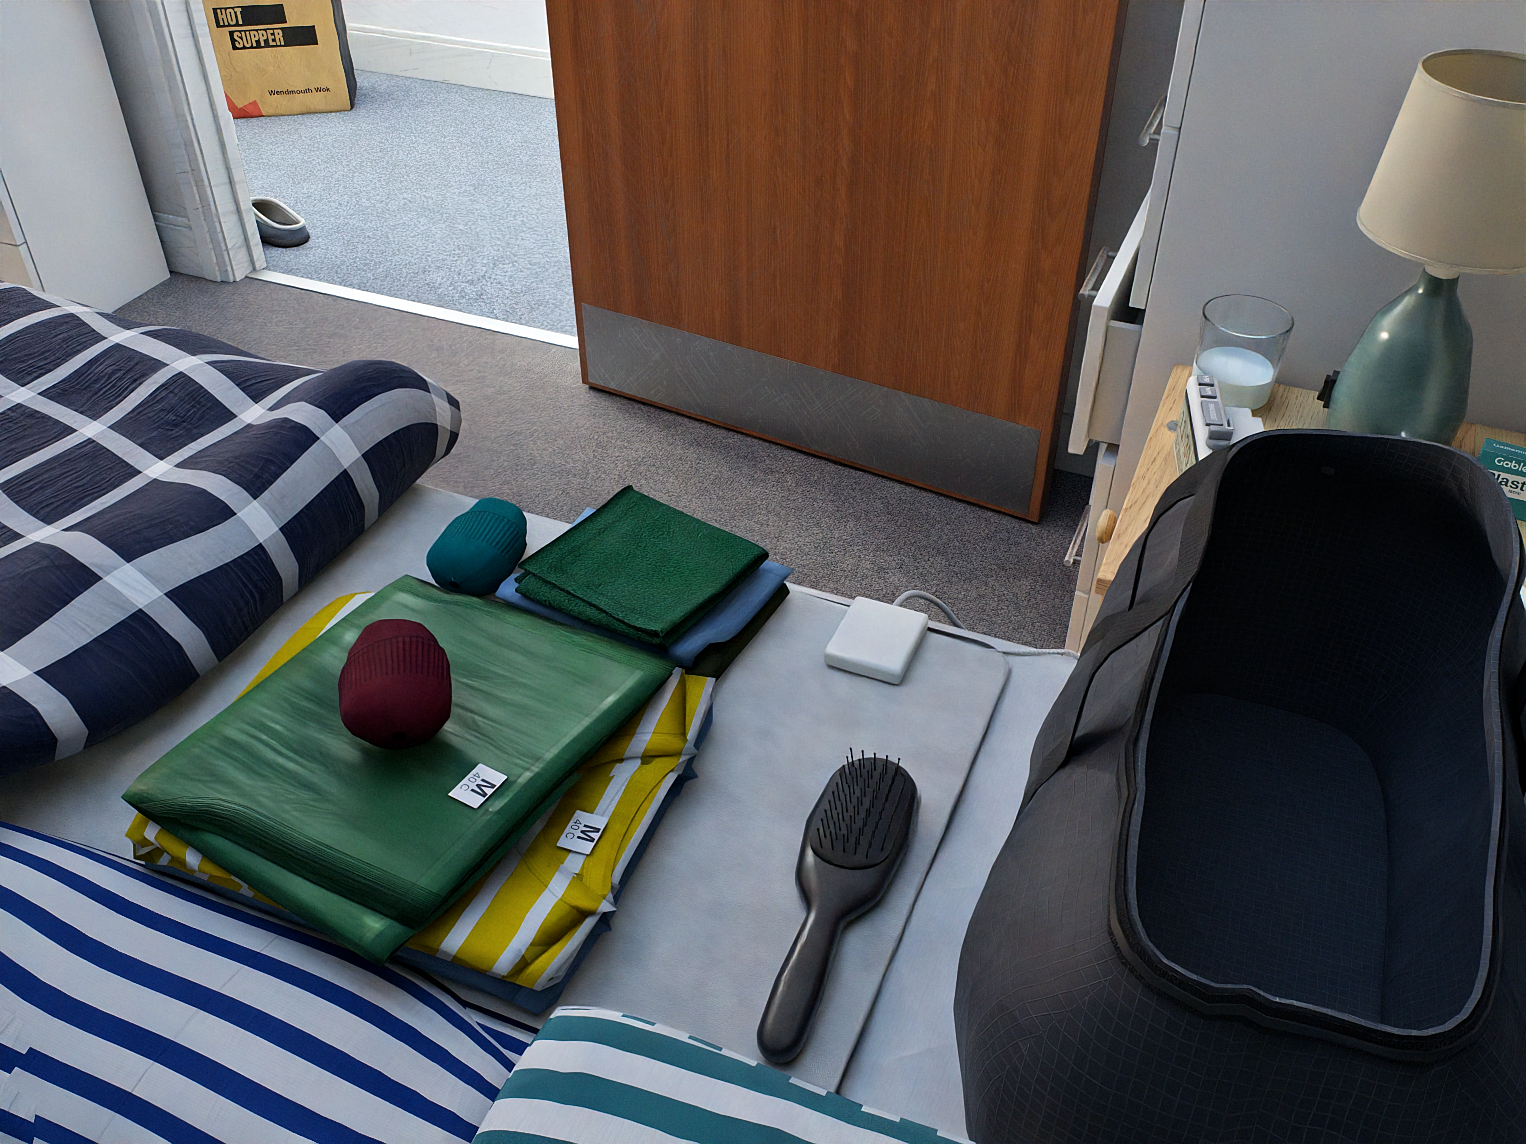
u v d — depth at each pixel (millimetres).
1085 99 1627
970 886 848
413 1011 751
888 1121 511
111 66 2457
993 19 1627
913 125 1757
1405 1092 494
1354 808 891
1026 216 1751
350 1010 744
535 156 3154
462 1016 755
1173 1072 517
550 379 2364
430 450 1149
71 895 790
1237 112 1157
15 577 947
